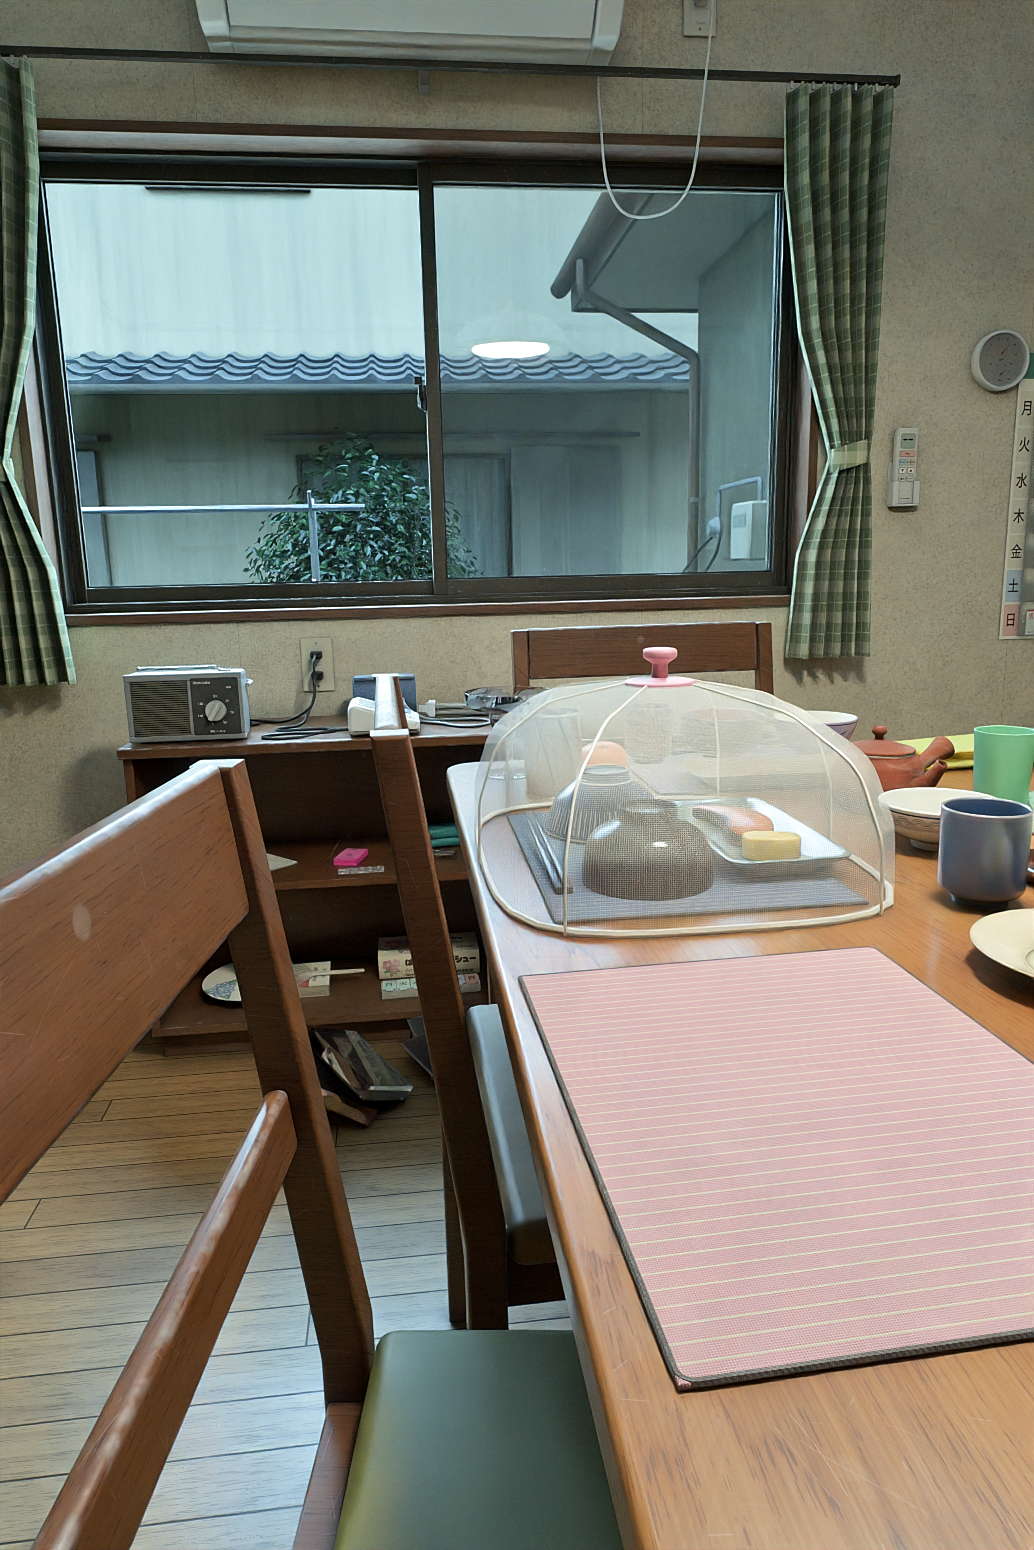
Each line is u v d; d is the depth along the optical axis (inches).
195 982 87.26
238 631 86.13
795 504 92.03
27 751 86.06
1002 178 86.09
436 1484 23.02
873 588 92.16
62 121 76.55
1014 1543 11.01
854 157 81.77
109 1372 48.46
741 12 80.97
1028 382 89.81
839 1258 15.41
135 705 74.07
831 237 83.27
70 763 86.70
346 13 72.50
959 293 87.64
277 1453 43.77
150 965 18.43
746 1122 19.22
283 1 71.45
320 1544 23.37
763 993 24.98
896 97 83.71
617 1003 24.60
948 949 27.82
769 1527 11.26
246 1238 21.33
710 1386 13.18
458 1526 22.00
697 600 89.93
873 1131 18.82
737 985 25.49
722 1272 15.16
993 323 88.53
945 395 89.32
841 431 85.66
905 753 41.84
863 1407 12.82
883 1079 20.70
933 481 90.79
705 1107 19.79
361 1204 60.90
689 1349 13.69
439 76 79.30
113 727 86.52
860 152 81.07
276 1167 23.80
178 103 77.51
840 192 81.41
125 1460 15.29
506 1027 24.68
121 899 17.65
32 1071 14.17
